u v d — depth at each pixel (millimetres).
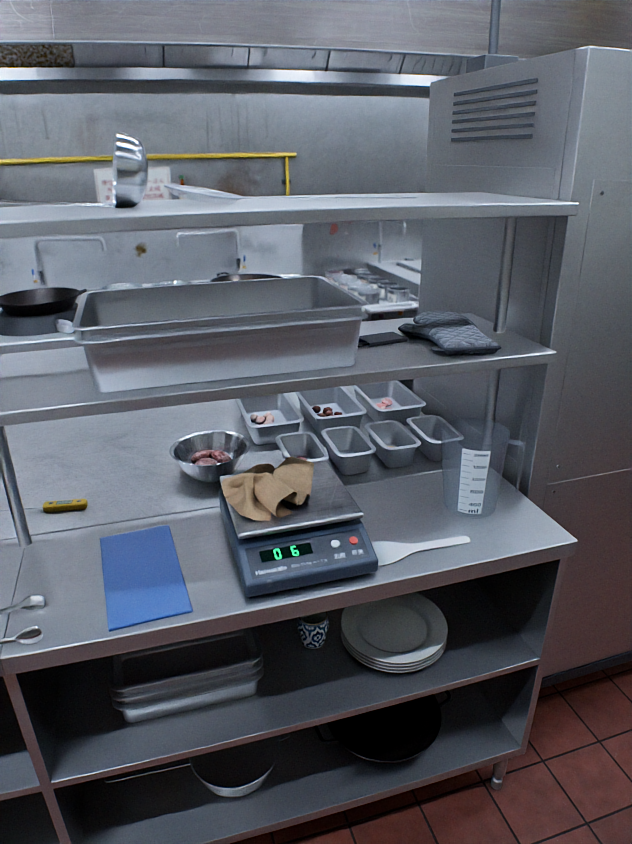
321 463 1384
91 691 1337
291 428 1703
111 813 1389
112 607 1081
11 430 1804
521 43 2780
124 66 3389
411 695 1331
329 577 1129
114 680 1225
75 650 1005
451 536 1286
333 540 1169
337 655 1438
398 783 1462
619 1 2832
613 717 1830
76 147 3603
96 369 1029
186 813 1392
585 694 1916
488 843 1487
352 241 4337
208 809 1402
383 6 2549
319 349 1136
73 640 1010
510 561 1228
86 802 1413
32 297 3391
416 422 1708
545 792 1610
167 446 1697
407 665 1350
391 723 1620
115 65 3371
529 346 1293
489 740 1570
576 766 1680
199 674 1235
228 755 1533
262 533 1138
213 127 3784
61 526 1329
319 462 1389
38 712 1126
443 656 1431
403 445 1639
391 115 4073
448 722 1625
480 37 2716
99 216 910
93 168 3675
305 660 1424
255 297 1359
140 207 1067
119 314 1285
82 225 906
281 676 1380
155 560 1212
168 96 3642
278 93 3816
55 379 1122
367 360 1209
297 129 3935
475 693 1714
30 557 1223
